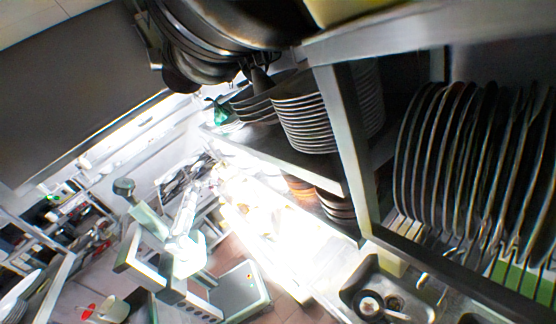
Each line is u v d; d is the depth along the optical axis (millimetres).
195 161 2491
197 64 638
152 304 1146
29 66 1043
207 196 2299
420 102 309
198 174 2386
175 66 843
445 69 418
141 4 1493
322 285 979
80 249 2099
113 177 2277
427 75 482
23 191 1162
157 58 1317
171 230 1265
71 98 1224
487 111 314
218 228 2674
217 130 1085
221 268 2261
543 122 189
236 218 1768
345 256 1054
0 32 833
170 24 381
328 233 1042
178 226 1309
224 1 258
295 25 339
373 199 338
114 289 2085
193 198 1530
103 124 1385
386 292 1012
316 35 196
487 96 267
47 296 685
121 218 2363
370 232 380
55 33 1077
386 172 649
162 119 2462
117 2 1225
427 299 843
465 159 239
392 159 682
